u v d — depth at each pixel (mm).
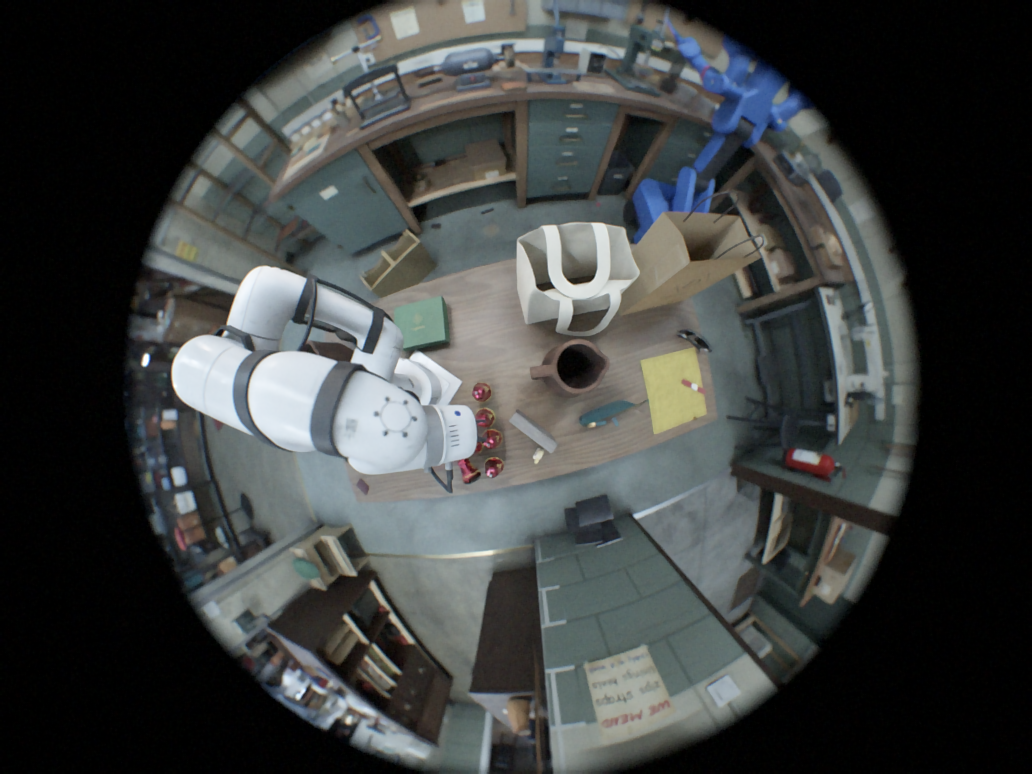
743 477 1179
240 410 89
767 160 519
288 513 1293
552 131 770
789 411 859
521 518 1311
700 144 727
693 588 555
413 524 1306
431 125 615
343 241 1126
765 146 530
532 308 477
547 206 1391
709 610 424
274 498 1296
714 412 580
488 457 576
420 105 509
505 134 1033
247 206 622
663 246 337
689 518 1306
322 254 1383
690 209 947
